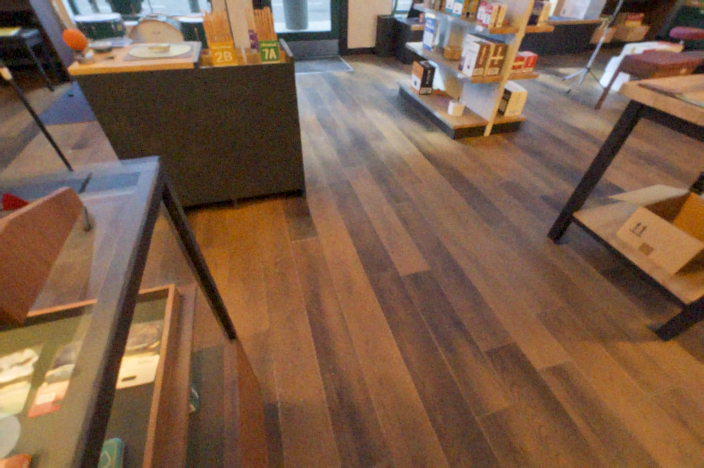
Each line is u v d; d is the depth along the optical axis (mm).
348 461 969
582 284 1500
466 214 1874
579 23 4453
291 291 1436
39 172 2116
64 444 198
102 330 256
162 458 393
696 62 2760
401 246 1665
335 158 2331
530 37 4392
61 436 201
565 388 1143
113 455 373
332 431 1028
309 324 1314
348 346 1246
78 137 2495
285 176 1809
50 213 303
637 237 1368
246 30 3965
